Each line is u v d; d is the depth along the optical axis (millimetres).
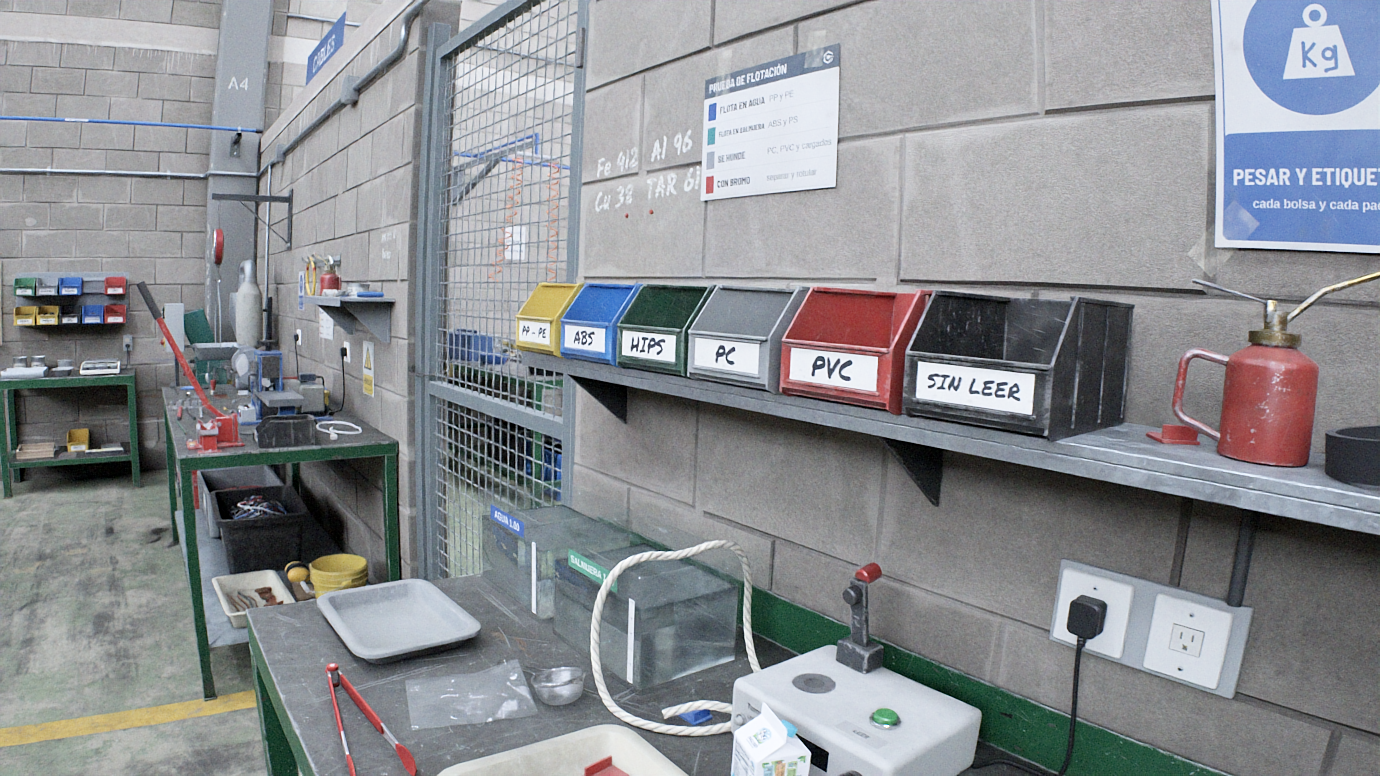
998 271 874
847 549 1081
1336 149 563
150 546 3704
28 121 4413
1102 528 780
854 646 915
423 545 2604
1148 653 716
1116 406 718
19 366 4465
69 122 4598
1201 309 687
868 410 793
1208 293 685
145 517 4176
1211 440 648
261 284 5294
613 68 1500
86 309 4837
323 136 3579
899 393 752
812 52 1082
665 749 873
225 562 3137
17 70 4300
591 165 1577
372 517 3006
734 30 1216
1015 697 850
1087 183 778
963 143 902
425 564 2616
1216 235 667
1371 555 555
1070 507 811
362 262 2988
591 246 1586
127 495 4587
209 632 2452
